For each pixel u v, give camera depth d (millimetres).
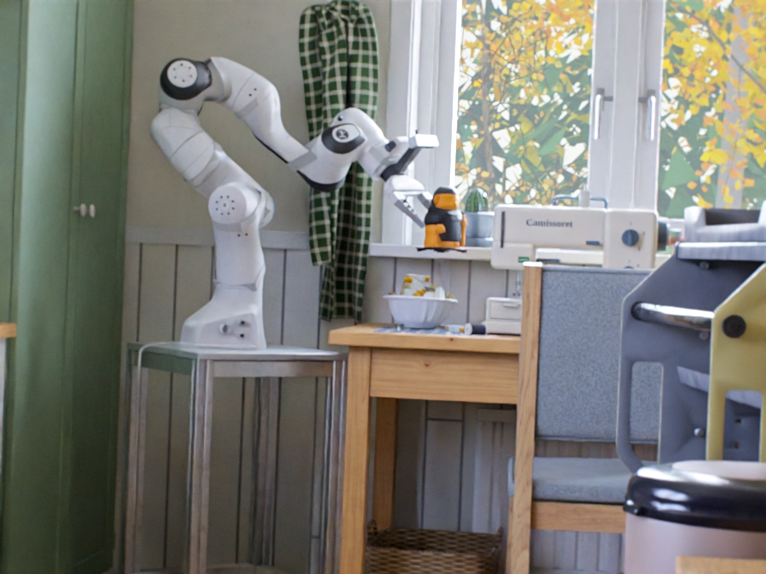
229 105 4427
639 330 3276
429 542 4584
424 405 4709
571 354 3703
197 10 4777
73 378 4399
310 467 4753
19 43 3976
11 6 3975
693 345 3283
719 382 2626
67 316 4331
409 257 4709
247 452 4775
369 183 4627
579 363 3705
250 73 4426
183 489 4800
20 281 3991
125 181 4768
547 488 3745
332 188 4481
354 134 4411
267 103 4414
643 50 4749
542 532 4590
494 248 4267
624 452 3279
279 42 4748
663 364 3280
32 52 4004
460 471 4698
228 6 4765
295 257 4750
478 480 4613
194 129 4361
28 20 3973
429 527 4712
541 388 3715
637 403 3705
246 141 4764
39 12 4054
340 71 4606
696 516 2200
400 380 4131
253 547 4604
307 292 4747
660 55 4763
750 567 2107
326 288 4679
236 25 4763
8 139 3981
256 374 4184
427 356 4122
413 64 4706
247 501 4777
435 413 4705
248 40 4759
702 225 3140
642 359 3277
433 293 4381
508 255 4262
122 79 4718
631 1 4740
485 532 4609
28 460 4111
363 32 4621
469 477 4695
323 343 4743
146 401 4811
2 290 3988
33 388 4124
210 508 4791
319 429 4748
